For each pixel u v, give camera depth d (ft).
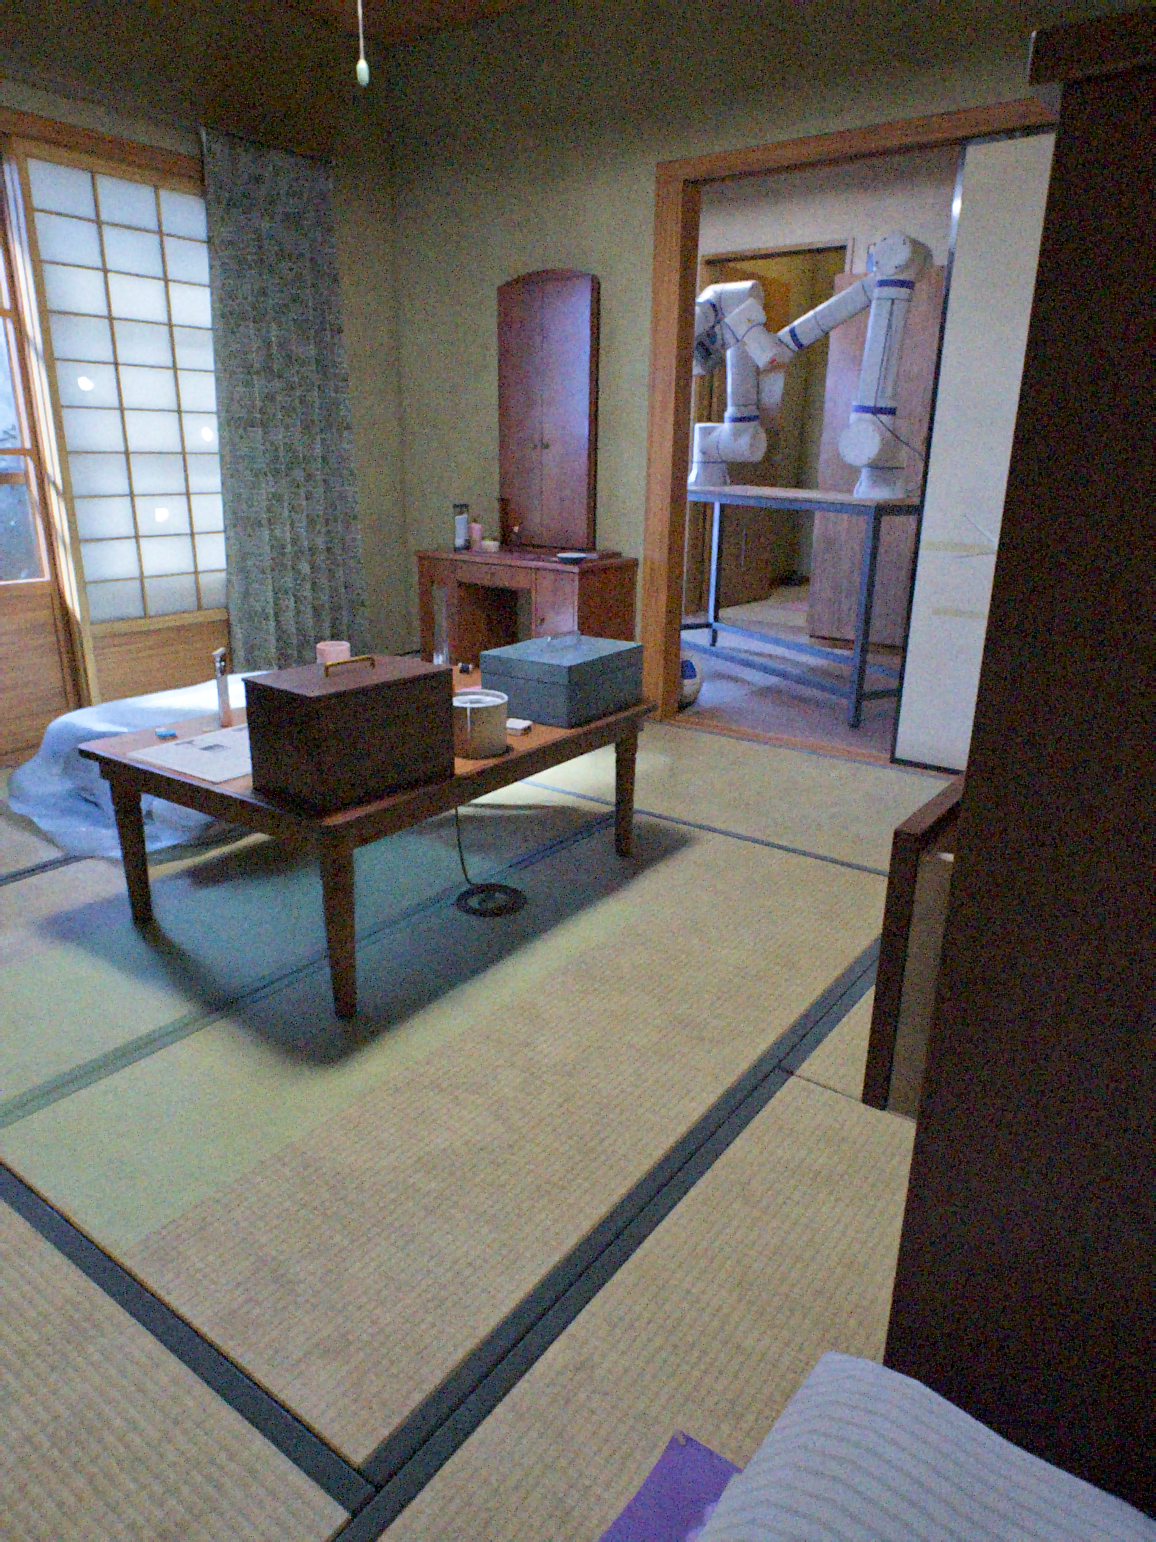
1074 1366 1.982
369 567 14.013
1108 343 1.534
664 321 11.245
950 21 8.910
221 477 11.687
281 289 11.689
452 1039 5.758
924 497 10.142
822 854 8.501
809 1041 5.789
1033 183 8.934
